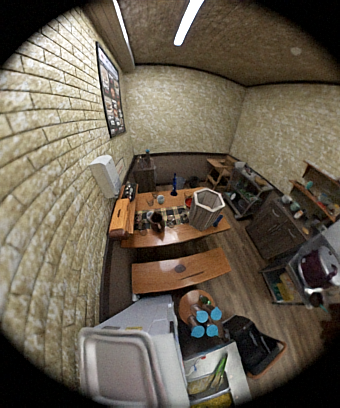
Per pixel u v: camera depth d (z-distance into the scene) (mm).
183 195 1190
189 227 868
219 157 2221
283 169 972
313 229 567
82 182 404
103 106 519
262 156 1297
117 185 659
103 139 613
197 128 1653
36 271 105
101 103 487
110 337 110
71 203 325
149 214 922
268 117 935
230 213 1876
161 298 706
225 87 1067
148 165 1656
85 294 243
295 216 734
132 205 790
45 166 190
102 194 611
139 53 488
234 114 1465
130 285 720
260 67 413
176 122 1522
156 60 664
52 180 223
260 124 1127
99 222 530
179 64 767
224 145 1992
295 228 659
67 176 299
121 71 681
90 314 205
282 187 1035
